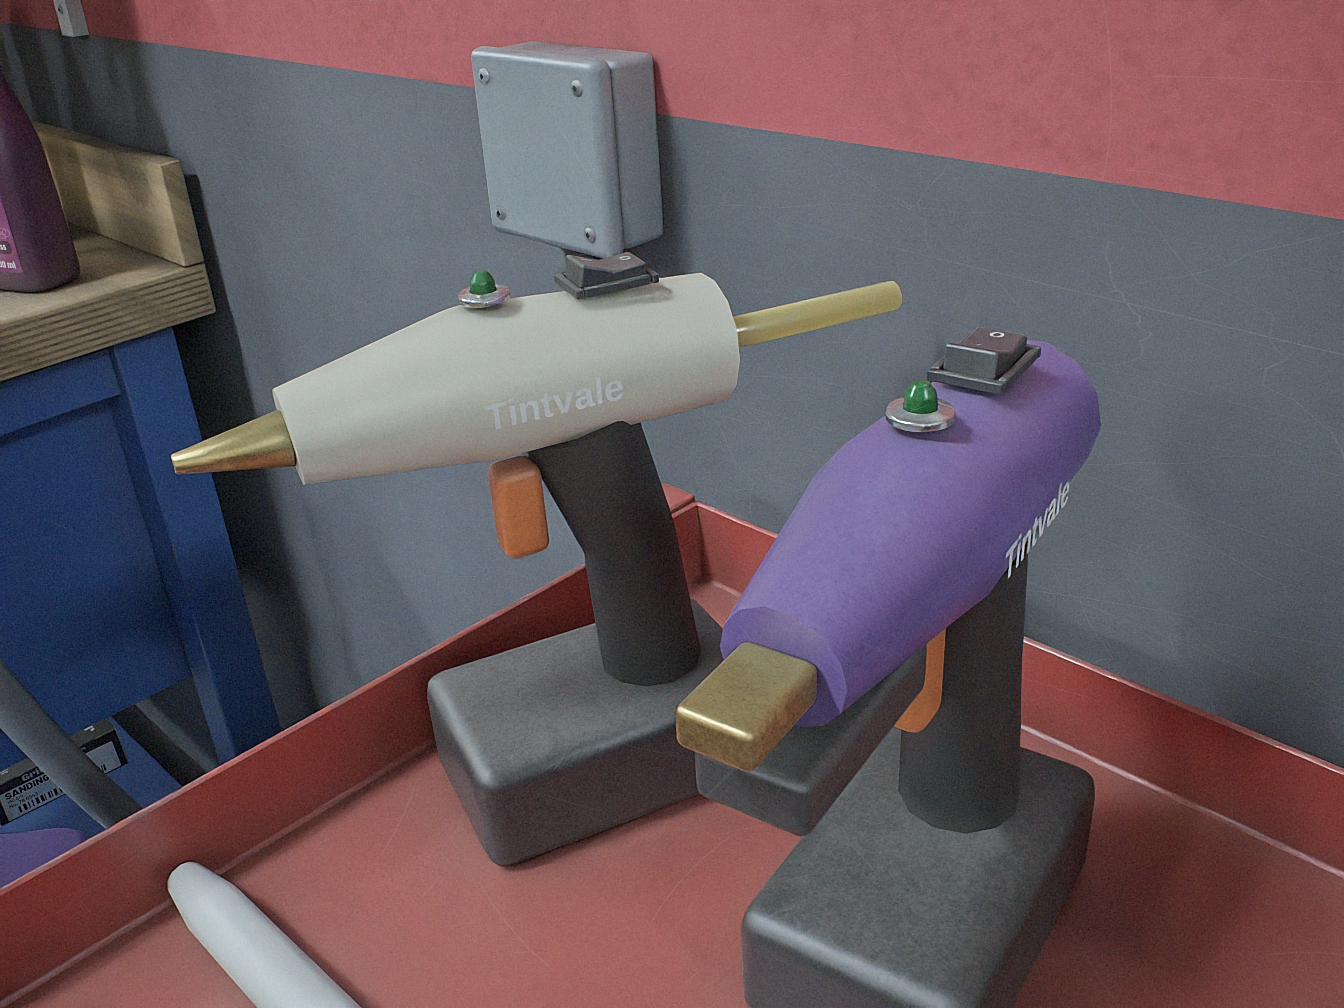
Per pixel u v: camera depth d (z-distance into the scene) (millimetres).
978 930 340
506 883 425
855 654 244
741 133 536
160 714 1630
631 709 433
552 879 425
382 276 793
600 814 434
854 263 520
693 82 543
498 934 405
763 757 232
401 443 358
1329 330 395
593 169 550
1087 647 513
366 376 354
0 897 378
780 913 349
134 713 1731
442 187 708
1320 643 439
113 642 1069
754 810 253
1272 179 389
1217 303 417
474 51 578
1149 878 410
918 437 280
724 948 395
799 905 351
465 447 366
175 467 348
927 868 361
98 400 952
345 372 356
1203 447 442
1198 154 402
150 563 1072
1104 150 424
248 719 1136
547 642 472
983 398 301
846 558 253
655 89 561
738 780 252
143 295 922
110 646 1068
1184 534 461
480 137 665
